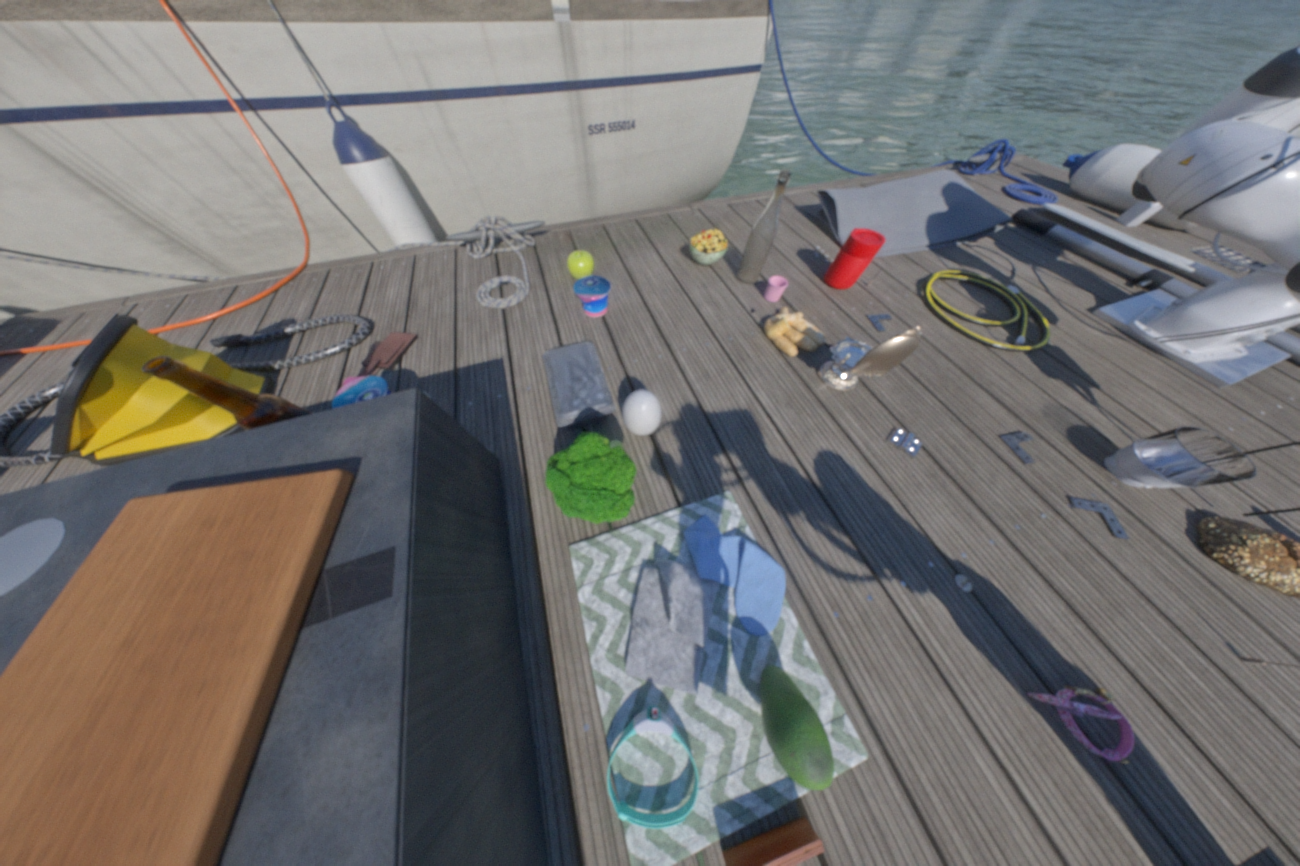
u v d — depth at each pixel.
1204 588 0.393
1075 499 0.455
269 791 0.159
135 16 0.600
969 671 0.350
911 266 0.804
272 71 0.716
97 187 0.752
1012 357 0.622
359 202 0.983
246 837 0.150
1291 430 0.525
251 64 0.697
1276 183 0.415
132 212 0.810
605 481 0.353
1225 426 0.530
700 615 0.357
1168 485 0.436
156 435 0.485
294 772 0.163
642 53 0.995
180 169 0.780
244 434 0.279
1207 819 0.286
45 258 0.825
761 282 0.765
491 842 0.212
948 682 0.347
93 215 0.788
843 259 0.690
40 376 0.604
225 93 0.688
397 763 0.165
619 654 0.357
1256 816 0.290
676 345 0.643
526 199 1.198
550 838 0.285
